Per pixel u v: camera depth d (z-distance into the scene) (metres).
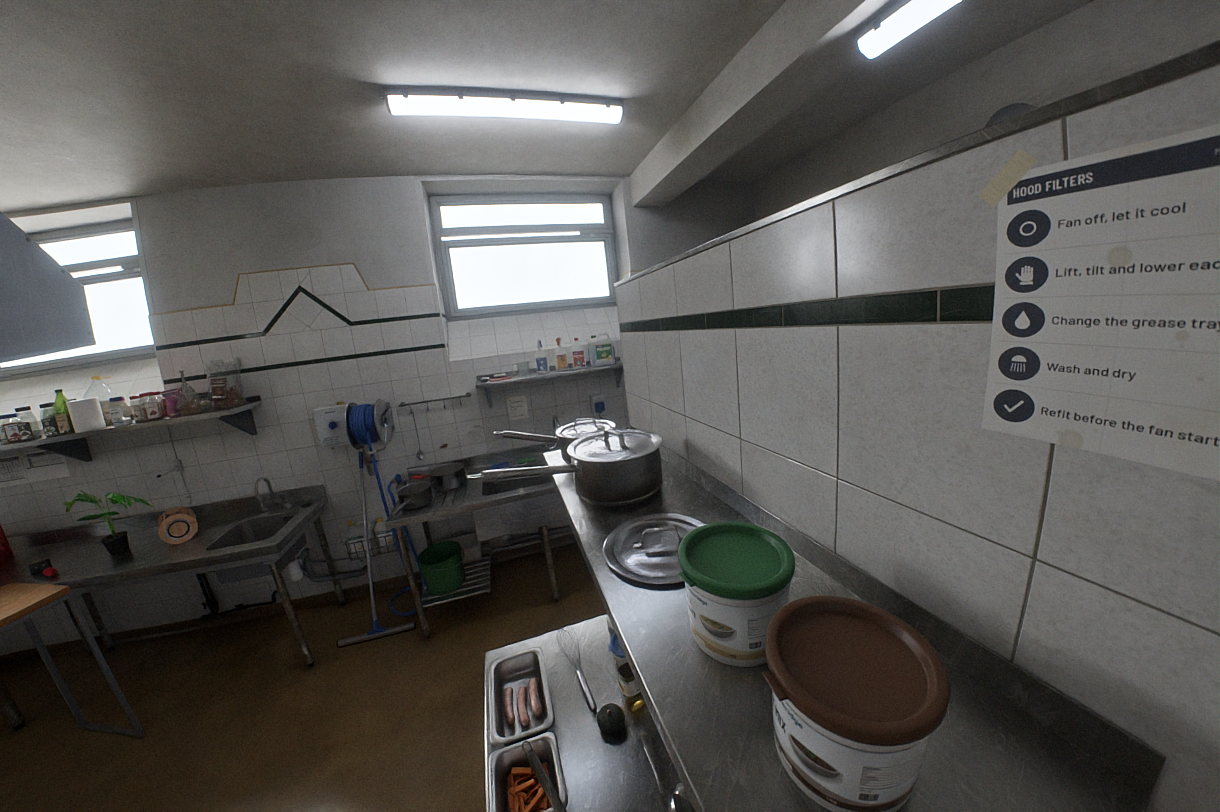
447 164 2.384
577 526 0.679
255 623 2.386
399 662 2.050
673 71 1.689
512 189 2.875
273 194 2.205
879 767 0.206
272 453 2.386
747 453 0.625
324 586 2.591
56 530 1.918
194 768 1.380
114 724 1.547
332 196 2.324
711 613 0.362
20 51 0.886
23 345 0.796
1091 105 0.191
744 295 0.570
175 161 1.707
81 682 1.784
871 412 0.394
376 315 2.506
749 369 0.587
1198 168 0.156
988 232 0.266
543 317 3.139
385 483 2.658
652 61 1.604
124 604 2.130
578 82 1.708
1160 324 0.183
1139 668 0.200
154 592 2.197
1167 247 0.174
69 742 1.439
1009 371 0.266
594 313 3.272
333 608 2.542
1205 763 0.173
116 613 2.114
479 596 2.604
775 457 0.558
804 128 2.353
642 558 0.556
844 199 0.382
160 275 2.040
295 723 1.653
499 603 2.517
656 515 0.677
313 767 1.441
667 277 0.805
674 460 0.908
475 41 1.358
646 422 1.066
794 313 0.479
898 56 1.613
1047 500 0.252
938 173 0.291
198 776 1.347
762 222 0.503
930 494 0.342
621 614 0.455
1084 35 1.218
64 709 1.607
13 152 1.266
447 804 1.314
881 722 0.204
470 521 2.899
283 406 2.378
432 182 2.545
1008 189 0.246
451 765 1.471
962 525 0.315
